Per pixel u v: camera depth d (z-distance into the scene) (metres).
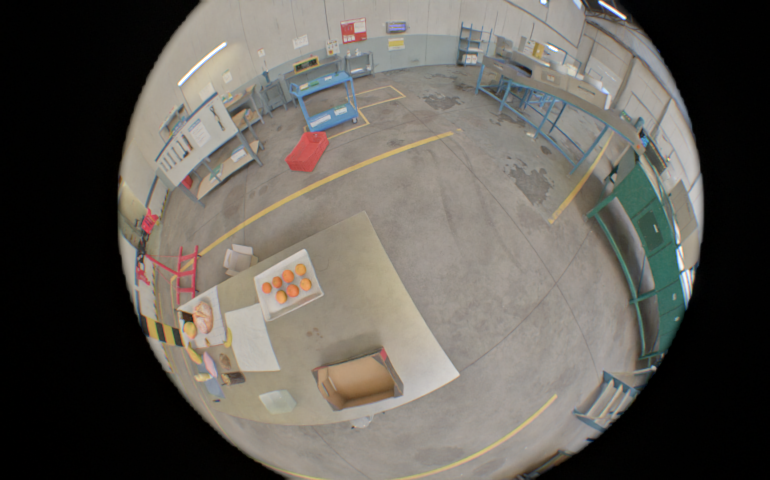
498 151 2.487
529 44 4.534
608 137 3.777
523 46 4.643
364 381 0.510
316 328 0.617
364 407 0.440
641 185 0.864
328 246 0.813
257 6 0.964
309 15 1.952
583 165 2.564
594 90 1.233
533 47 4.715
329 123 2.492
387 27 3.015
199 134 1.108
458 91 3.519
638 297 0.894
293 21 1.871
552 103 1.997
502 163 2.358
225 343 0.437
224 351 0.419
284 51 2.365
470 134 2.656
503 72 2.520
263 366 0.458
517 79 2.363
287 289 0.645
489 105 3.268
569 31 4.061
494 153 2.456
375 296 0.710
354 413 0.415
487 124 2.853
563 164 2.490
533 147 2.631
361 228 0.867
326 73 3.433
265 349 0.513
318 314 0.650
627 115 4.472
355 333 0.624
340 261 0.780
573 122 3.583
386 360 0.522
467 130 2.708
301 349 0.555
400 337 0.626
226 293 0.613
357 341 0.607
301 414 0.354
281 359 0.507
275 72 2.638
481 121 2.888
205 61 1.043
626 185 1.102
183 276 1.101
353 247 0.817
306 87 1.962
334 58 2.952
